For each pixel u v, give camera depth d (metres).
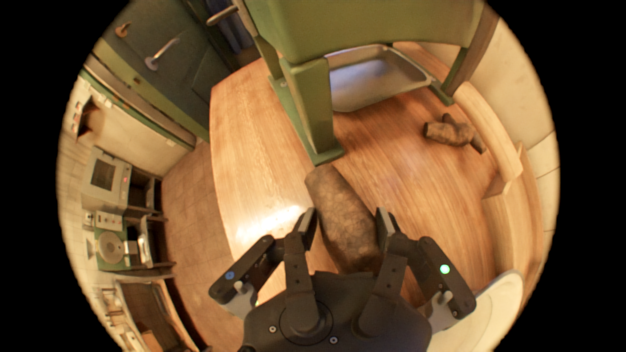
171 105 0.231
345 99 0.191
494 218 0.084
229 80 0.285
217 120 0.241
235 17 0.485
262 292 0.140
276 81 0.217
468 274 0.088
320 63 0.062
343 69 0.213
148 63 0.126
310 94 0.080
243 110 0.230
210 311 0.843
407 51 0.215
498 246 0.071
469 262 0.094
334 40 0.051
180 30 0.238
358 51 0.196
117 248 0.460
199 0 0.254
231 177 0.193
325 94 0.085
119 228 0.573
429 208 0.132
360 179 0.158
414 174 0.147
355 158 0.166
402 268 0.051
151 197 1.191
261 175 0.184
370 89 0.189
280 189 0.173
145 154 1.014
